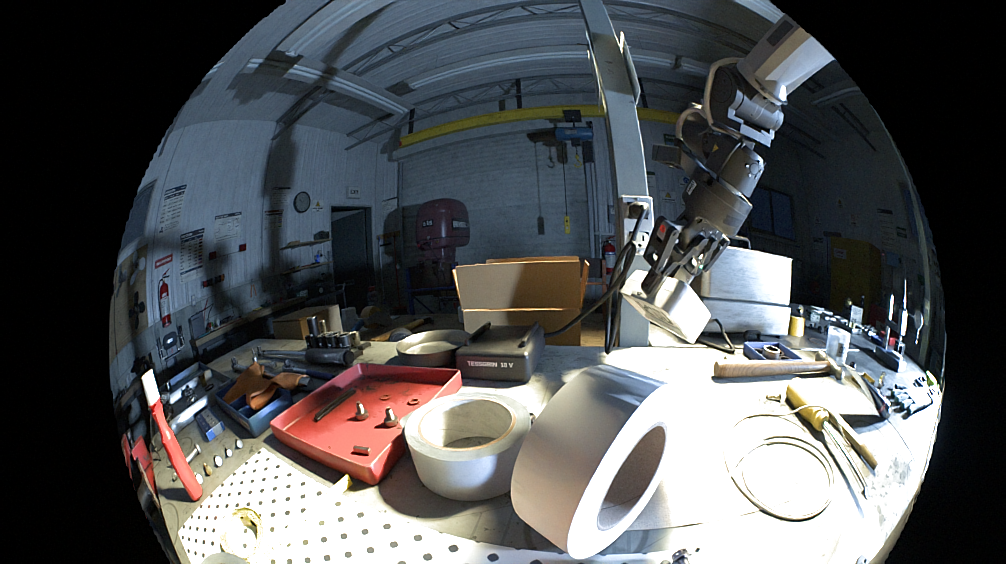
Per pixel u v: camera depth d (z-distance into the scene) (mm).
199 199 906
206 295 1371
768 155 2556
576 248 3727
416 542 167
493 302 673
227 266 1627
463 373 434
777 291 494
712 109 167
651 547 154
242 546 91
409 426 243
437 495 219
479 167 3637
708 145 212
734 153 179
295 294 2550
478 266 637
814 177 2085
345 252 4372
